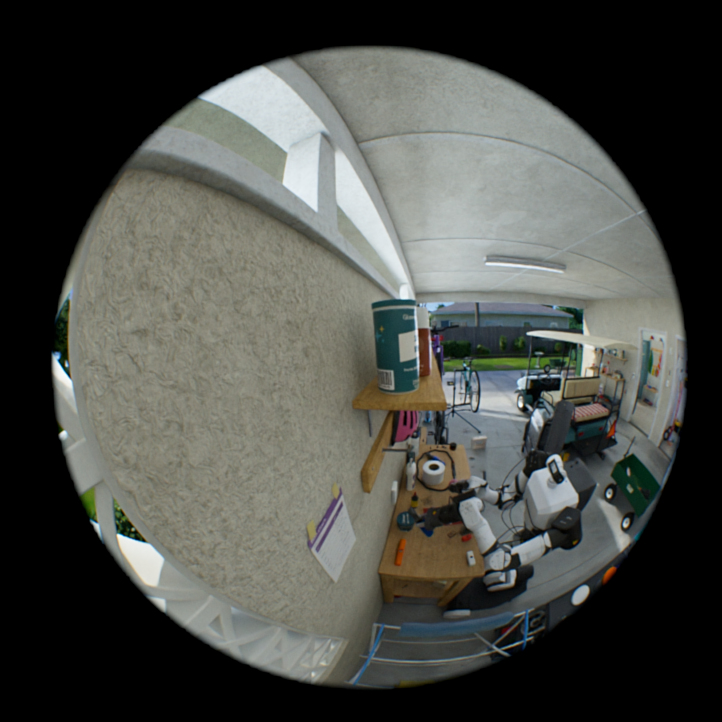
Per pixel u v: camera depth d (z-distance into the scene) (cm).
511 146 28.4
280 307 20.8
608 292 166.9
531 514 46.3
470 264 216.9
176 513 6.6
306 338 26.1
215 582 5.9
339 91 15.1
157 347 7.7
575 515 25.2
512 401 416.9
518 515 131.7
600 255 76.7
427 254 191.1
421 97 17.2
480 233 127.0
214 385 12.7
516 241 126.0
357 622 31.2
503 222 100.1
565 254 115.3
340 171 43.3
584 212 41.8
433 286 373.0
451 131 32.6
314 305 28.0
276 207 15.7
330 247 30.3
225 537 9.9
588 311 302.9
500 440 278.3
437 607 64.6
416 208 100.9
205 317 11.6
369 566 49.6
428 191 80.7
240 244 13.9
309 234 24.2
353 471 41.2
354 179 48.5
